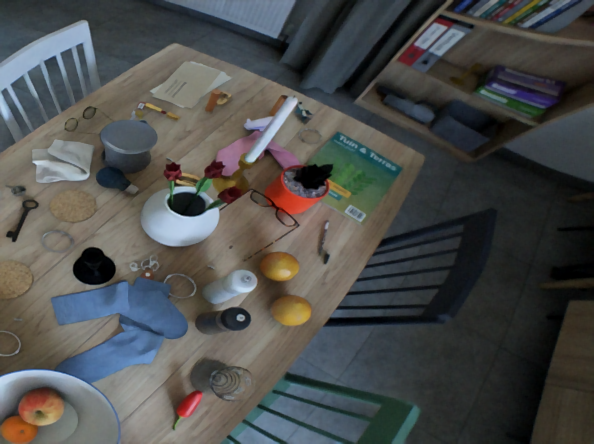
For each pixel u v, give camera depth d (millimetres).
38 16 2403
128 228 800
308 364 1303
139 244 782
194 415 618
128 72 1035
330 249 761
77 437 593
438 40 1318
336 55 1709
